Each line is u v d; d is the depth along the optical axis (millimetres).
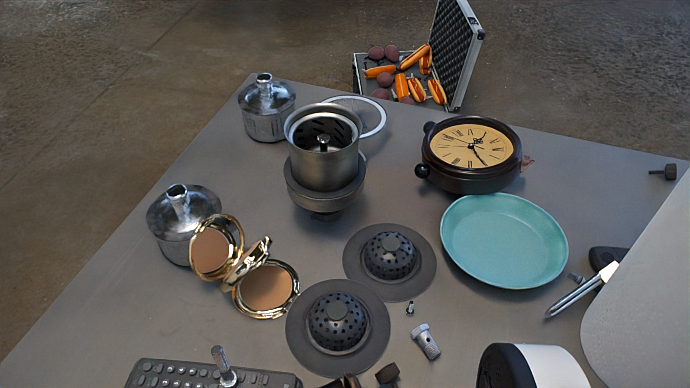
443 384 466
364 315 493
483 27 2368
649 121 1855
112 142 1781
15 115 1895
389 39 2291
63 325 510
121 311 521
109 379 470
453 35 1760
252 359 484
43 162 1707
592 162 681
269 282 539
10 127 1843
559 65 2130
